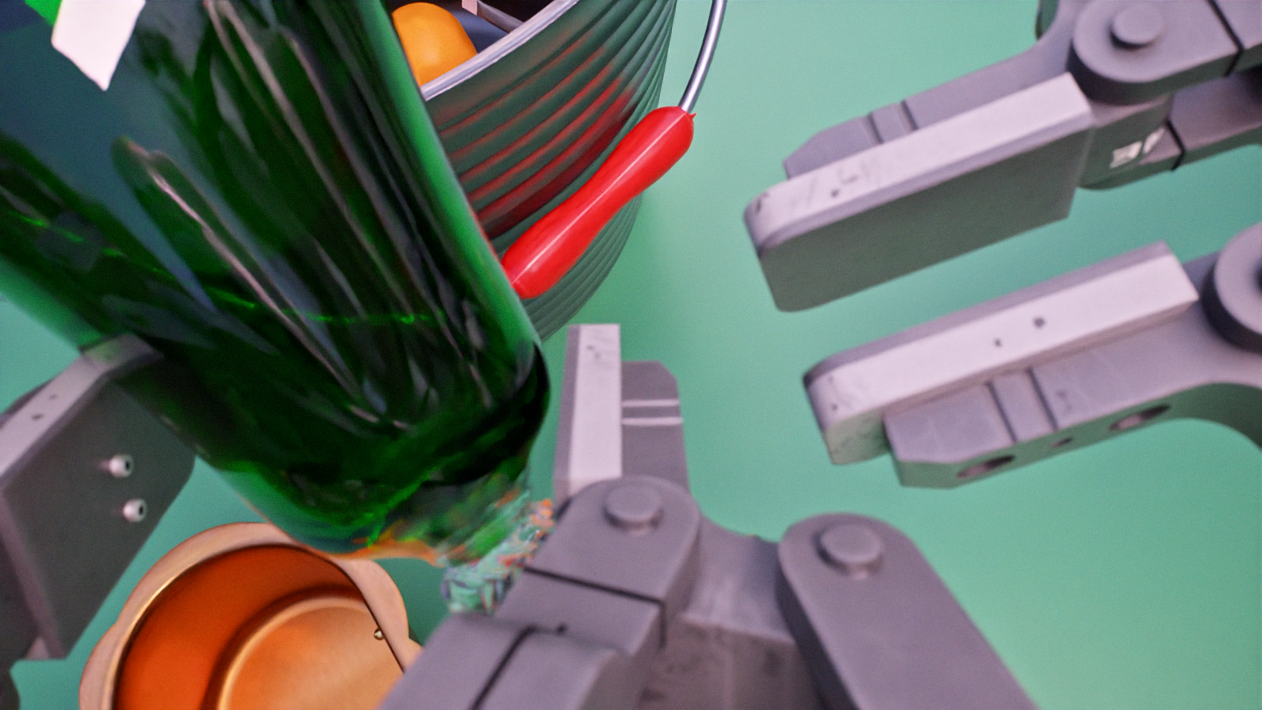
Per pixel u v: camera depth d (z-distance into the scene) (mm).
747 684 81
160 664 348
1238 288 88
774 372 449
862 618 73
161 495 123
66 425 102
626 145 344
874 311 460
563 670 62
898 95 520
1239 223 469
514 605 75
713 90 531
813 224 103
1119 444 421
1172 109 115
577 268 413
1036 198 110
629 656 69
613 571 78
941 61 529
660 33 341
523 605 75
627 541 81
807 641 74
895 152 103
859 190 103
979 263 468
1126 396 92
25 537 95
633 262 483
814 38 544
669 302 470
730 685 82
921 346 95
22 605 97
